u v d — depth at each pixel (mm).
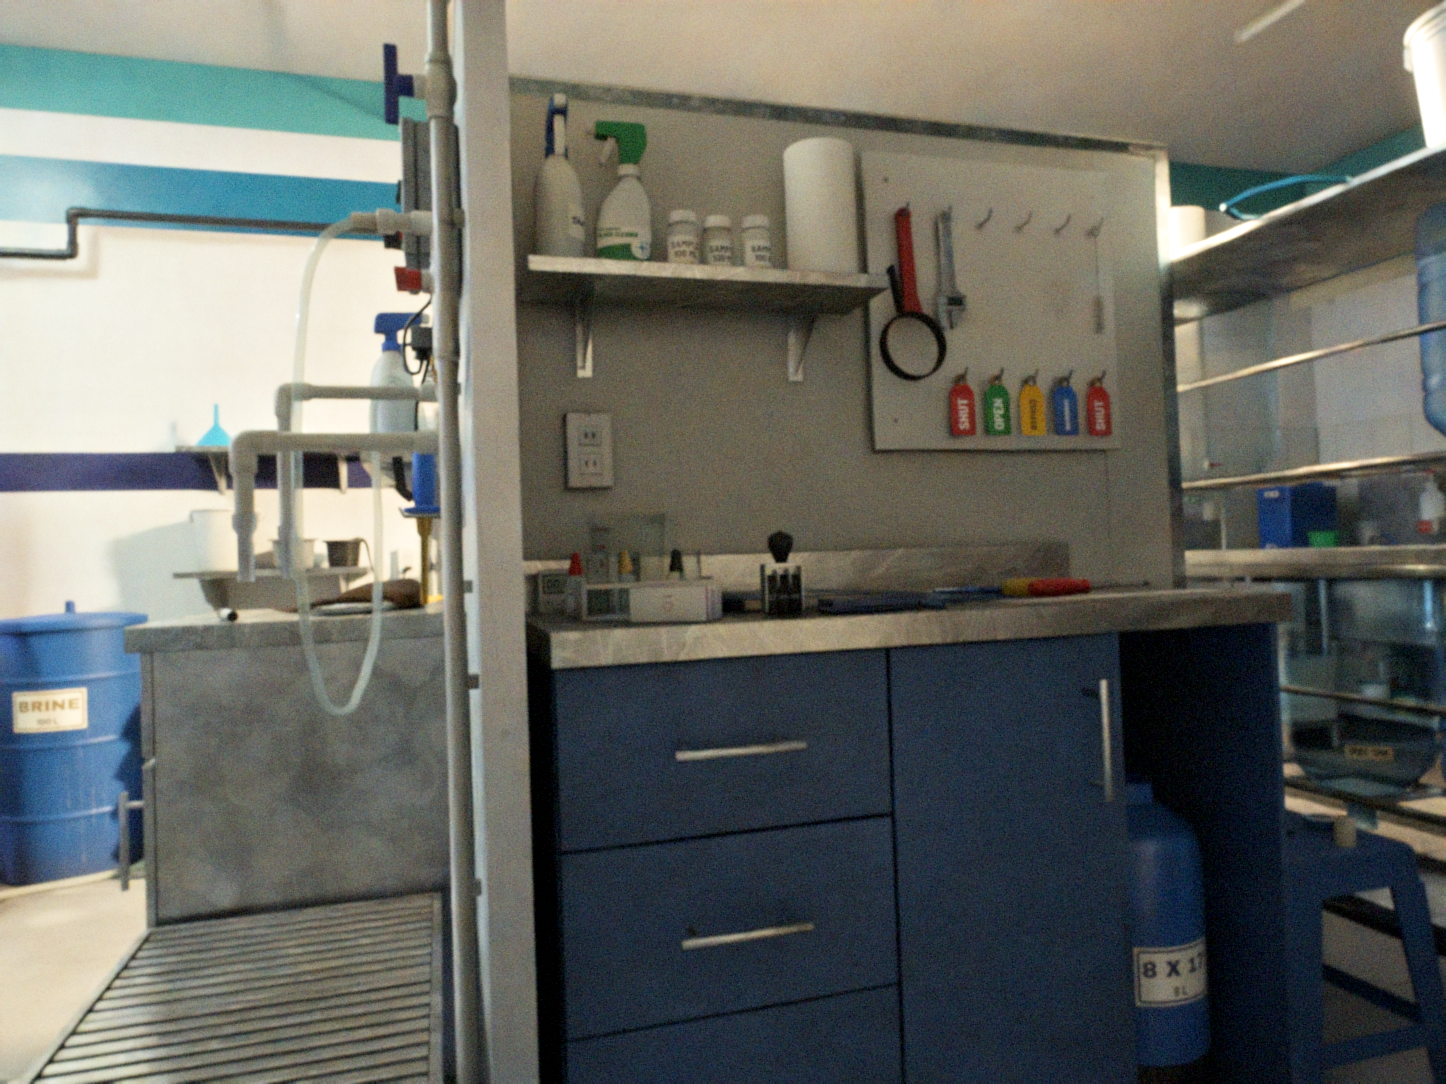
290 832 1521
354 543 3541
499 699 996
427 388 1417
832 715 1146
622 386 1574
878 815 1168
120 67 3558
